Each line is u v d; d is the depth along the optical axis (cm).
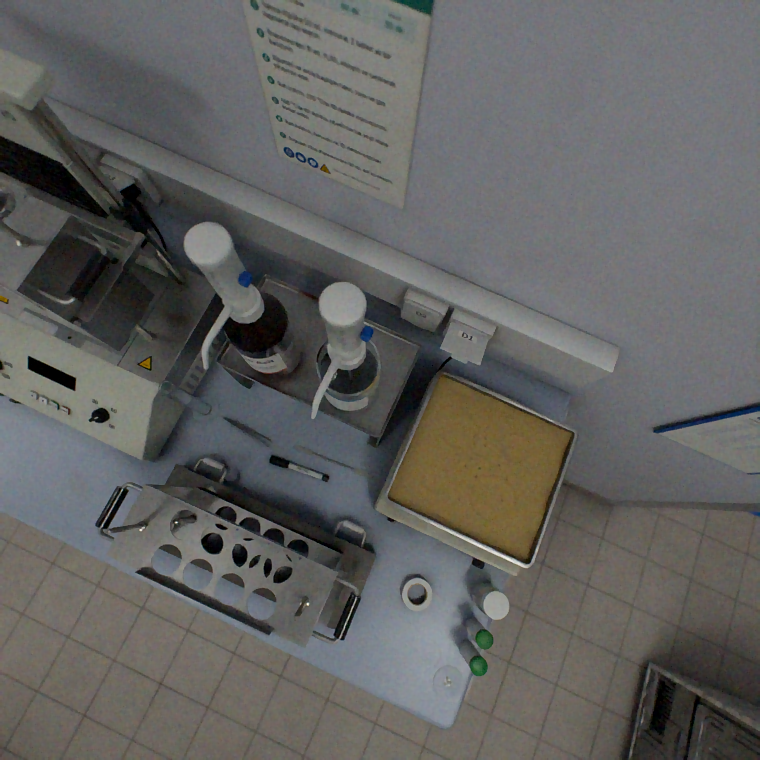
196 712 157.9
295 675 162.1
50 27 61.0
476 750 159.7
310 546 82.2
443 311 74.1
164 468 90.2
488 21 36.8
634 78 36.0
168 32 52.7
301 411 94.3
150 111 69.0
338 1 40.5
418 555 89.0
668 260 51.8
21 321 80.4
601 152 43.1
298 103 54.0
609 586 174.9
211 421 92.8
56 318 68.4
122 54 59.8
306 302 83.0
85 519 87.2
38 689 156.9
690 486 120.2
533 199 52.1
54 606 163.1
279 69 50.5
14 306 80.8
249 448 92.0
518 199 53.1
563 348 72.1
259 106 57.6
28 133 51.2
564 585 174.1
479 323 73.9
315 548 82.2
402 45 41.7
